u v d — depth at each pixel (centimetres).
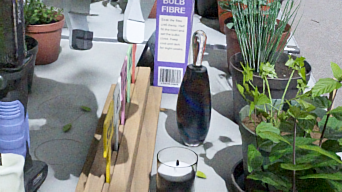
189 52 106.7
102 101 101.3
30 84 102.2
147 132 87.9
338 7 450.7
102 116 92.1
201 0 150.4
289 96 89.8
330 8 446.6
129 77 86.8
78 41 53.6
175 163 74.3
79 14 55.7
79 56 121.0
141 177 76.2
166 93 105.9
